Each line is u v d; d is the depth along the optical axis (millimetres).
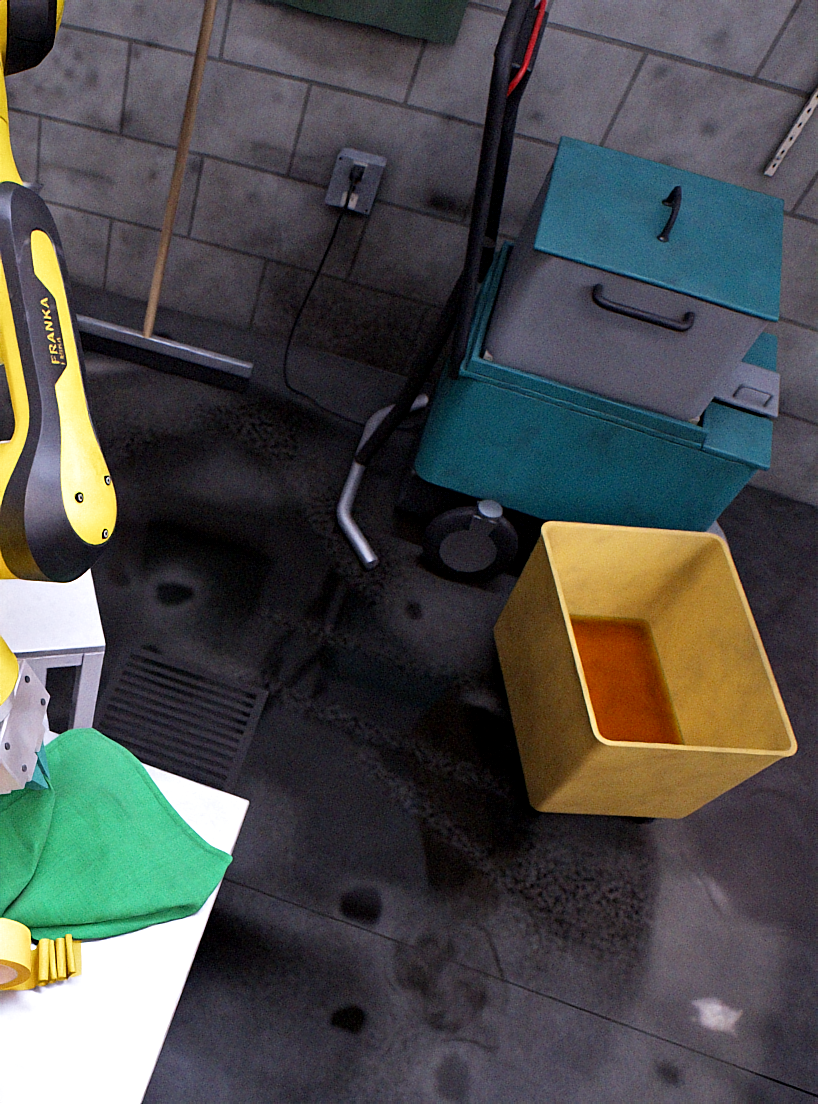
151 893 939
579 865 1978
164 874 953
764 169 1874
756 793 2054
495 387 1887
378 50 1967
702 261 1656
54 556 691
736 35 1718
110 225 2511
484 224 1676
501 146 1834
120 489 2372
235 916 1922
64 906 934
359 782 2048
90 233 2550
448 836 2000
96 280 2659
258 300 2536
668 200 1715
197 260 2506
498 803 2033
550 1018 1845
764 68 1741
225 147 2245
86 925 947
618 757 1721
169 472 2398
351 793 2037
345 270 2384
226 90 2140
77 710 1405
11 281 646
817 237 1932
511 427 1943
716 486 1873
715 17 1708
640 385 1787
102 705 2114
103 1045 907
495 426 1955
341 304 2461
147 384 2526
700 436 1805
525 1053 1817
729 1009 1856
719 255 1665
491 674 2167
